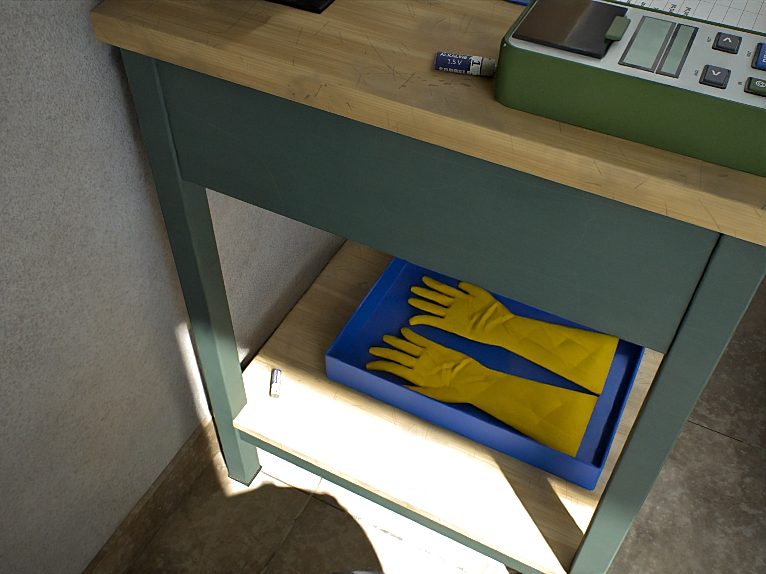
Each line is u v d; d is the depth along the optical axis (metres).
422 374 1.216
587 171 0.570
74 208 0.852
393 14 0.705
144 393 1.111
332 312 1.337
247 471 1.303
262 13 0.704
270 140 0.741
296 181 0.762
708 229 0.583
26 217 0.793
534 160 0.585
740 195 0.535
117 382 1.041
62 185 0.824
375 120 0.632
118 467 1.116
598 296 0.678
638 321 0.676
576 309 0.701
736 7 0.713
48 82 0.759
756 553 1.257
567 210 0.632
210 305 0.999
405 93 0.617
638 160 0.561
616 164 0.557
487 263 0.715
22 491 0.938
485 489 1.109
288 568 1.232
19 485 0.929
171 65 0.736
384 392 1.188
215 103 0.742
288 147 0.736
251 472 1.320
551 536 1.061
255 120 0.732
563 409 1.175
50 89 0.764
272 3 0.717
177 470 1.258
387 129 0.633
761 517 1.300
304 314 1.333
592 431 1.173
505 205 0.659
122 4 0.713
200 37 0.674
